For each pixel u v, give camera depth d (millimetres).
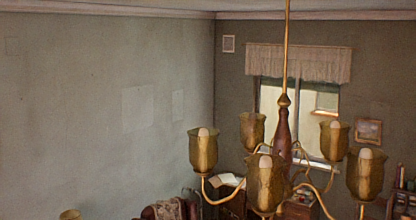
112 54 3904
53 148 3403
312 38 4735
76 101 3572
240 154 5503
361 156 1071
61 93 3427
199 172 1265
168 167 4859
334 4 3288
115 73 3960
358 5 3391
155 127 4577
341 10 4425
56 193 3468
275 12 4900
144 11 4210
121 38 3991
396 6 3470
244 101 5375
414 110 4179
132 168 4294
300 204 4517
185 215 3870
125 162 4191
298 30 4826
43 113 3290
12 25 2997
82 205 3732
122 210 4212
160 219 3669
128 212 4297
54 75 3351
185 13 4847
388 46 4260
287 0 1183
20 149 3138
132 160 4283
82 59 3592
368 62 4396
